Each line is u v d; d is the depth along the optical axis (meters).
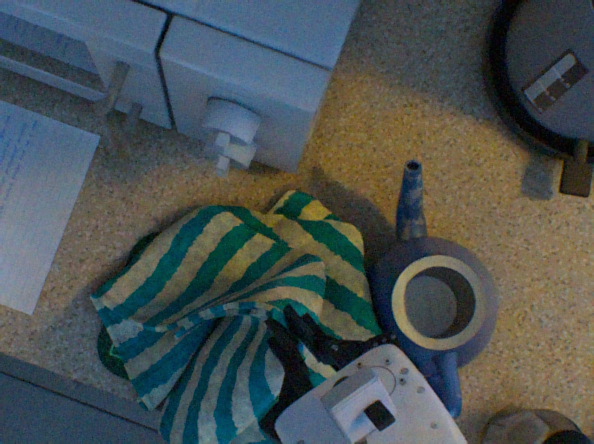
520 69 0.982
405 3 1.055
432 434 0.739
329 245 0.988
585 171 0.999
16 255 1.035
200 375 0.976
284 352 0.828
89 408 1.918
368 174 1.041
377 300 0.952
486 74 1.034
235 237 0.993
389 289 0.939
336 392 0.716
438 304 0.995
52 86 1.049
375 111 1.046
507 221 1.037
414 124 1.045
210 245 0.994
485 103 1.046
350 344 0.814
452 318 0.993
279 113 0.813
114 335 1.022
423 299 0.995
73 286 1.033
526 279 1.032
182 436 0.991
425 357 0.944
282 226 1.009
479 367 1.025
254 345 0.909
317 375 0.956
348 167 1.041
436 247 0.956
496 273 1.033
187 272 0.998
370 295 0.955
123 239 1.036
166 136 1.044
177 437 0.998
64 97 1.048
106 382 1.025
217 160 0.956
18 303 1.031
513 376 1.024
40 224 1.037
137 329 1.022
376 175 1.041
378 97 1.047
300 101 0.775
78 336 1.029
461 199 1.039
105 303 0.996
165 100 0.924
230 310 0.881
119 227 1.037
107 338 1.026
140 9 0.780
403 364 0.777
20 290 1.032
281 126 0.851
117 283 1.007
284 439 0.776
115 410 1.917
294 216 1.027
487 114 1.045
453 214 1.037
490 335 0.967
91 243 1.036
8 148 1.043
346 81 1.048
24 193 1.040
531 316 1.029
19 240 1.036
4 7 0.806
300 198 1.025
